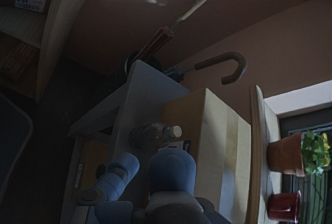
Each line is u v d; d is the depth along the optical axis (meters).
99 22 0.686
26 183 0.665
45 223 0.667
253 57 0.554
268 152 0.411
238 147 0.317
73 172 0.686
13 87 0.655
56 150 0.817
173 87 0.392
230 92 0.587
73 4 0.377
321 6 0.362
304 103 0.456
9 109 0.509
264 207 0.360
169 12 0.616
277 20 0.508
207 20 0.626
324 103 0.428
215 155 0.261
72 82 0.948
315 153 0.308
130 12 0.631
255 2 0.502
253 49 0.563
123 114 0.295
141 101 0.326
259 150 0.393
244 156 0.328
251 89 0.469
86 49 0.867
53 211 0.719
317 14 0.377
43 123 0.796
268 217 0.374
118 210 0.093
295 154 0.341
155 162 0.079
